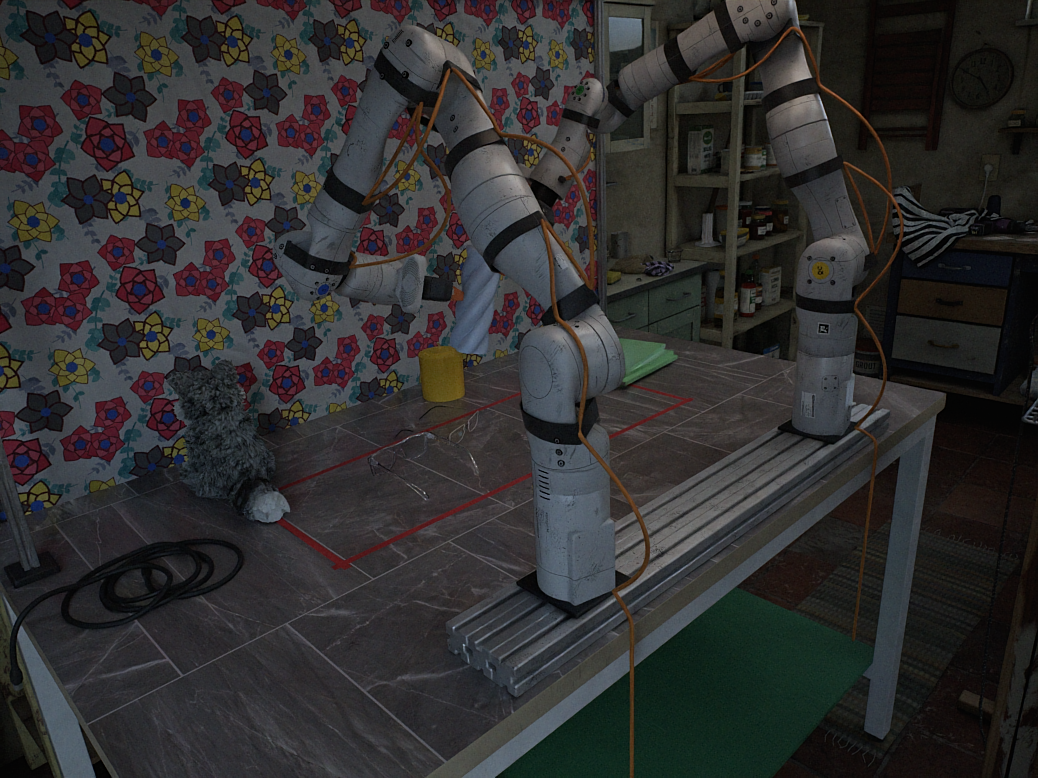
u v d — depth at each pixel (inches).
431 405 67.08
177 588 42.17
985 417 146.88
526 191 35.70
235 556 45.54
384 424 63.56
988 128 143.84
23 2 45.63
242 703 34.06
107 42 49.05
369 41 61.41
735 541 44.32
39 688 52.73
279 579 43.05
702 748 64.25
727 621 79.53
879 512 116.25
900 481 66.35
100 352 52.78
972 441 137.38
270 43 56.10
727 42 48.96
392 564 43.89
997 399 135.68
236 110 55.49
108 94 49.72
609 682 38.23
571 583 36.18
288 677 35.49
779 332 170.01
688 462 54.15
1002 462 129.32
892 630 70.80
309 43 58.09
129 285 53.12
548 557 36.46
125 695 34.90
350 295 46.09
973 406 152.30
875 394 64.25
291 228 60.35
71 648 38.25
